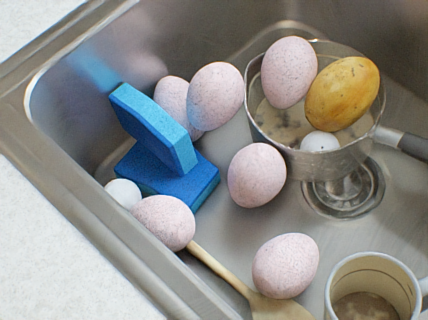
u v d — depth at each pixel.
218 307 0.536
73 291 0.556
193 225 0.707
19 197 0.604
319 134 0.755
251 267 0.734
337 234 0.744
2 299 0.558
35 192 0.605
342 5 0.817
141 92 0.795
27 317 0.548
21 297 0.557
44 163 0.616
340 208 0.759
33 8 0.716
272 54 0.747
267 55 0.754
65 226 0.586
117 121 0.794
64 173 0.609
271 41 0.885
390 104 0.821
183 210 0.703
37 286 0.561
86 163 0.787
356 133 0.798
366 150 0.759
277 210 0.765
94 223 0.580
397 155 0.786
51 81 0.686
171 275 0.553
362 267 0.650
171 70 0.811
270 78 0.746
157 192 0.762
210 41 0.833
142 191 0.788
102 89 0.746
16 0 0.724
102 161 0.812
